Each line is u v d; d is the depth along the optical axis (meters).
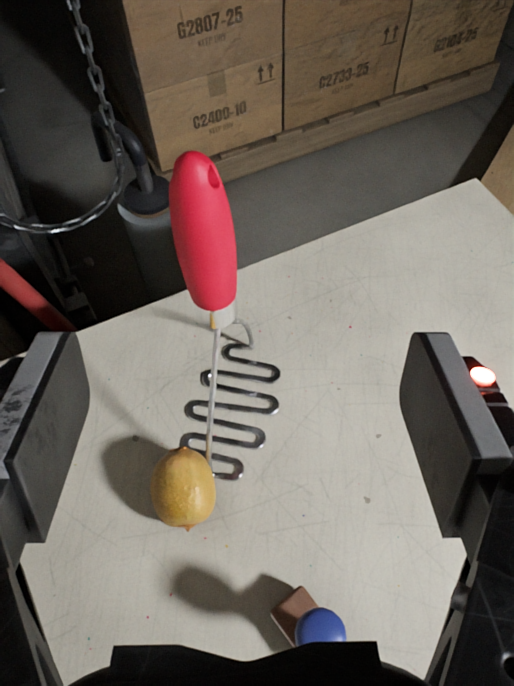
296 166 1.714
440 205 0.569
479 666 0.055
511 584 0.063
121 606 0.376
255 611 0.373
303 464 0.426
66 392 0.108
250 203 1.634
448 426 0.095
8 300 1.075
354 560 0.388
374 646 0.063
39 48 2.098
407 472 0.421
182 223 0.249
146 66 1.298
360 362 0.473
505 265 0.525
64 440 0.107
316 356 0.477
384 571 0.384
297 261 0.534
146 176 0.929
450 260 0.530
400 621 0.367
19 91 1.956
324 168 1.707
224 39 1.330
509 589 0.062
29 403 0.093
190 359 0.479
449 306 0.502
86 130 1.832
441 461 0.099
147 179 0.935
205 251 0.261
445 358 0.106
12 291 0.591
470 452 0.086
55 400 0.102
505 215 0.560
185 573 0.387
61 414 0.105
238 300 0.511
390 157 1.726
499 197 1.457
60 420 0.104
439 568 0.384
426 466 0.107
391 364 0.471
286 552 0.392
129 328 0.497
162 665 0.061
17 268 1.022
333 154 1.740
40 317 0.643
